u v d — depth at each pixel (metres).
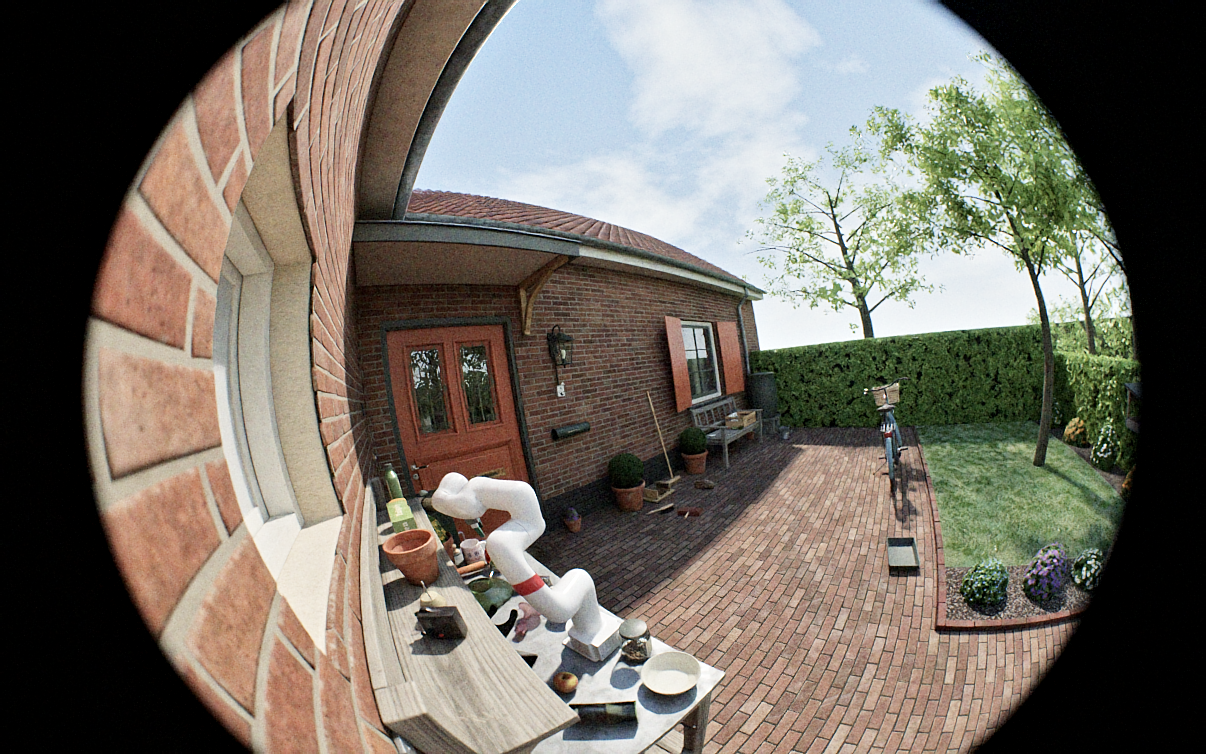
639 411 3.903
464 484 0.746
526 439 2.883
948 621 0.615
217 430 0.097
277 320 0.402
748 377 5.755
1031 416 1.887
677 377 4.179
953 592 0.777
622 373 3.741
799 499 2.754
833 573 1.531
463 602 0.486
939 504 1.653
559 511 3.052
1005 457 1.631
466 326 2.603
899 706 0.358
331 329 0.705
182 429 0.056
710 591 1.734
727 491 3.365
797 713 0.617
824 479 3.045
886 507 2.045
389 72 0.486
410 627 0.384
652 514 3.111
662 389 4.231
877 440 3.761
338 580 0.263
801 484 3.087
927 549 1.284
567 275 3.267
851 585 1.345
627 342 3.828
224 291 0.247
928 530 1.467
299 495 0.420
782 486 3.165
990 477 1.526
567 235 2.848
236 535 0.089
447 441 2.445
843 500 2.455
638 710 0.409
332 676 0.101
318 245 0.441
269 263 0.347
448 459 2.448
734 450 4.912
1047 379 0.984
